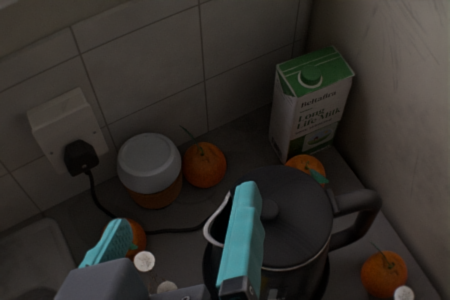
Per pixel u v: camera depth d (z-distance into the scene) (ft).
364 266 2.231
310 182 1.782
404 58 1.844
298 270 1.696
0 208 2.282
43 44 1.653
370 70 2.107
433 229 2.169
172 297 0.665
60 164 2.067
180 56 2.100
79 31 1.696
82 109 1.864
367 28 1.980
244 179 1.794
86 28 1.703
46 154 1.962
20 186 2.232
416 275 2.322
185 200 2.540
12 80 1.703
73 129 1.930
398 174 2.268
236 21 2.096
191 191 2.564
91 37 1.750
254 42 2.282
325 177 2.461
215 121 2.675
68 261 2.369
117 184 2.586
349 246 2.407
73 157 1.947
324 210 1.727
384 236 2.427
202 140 2.708
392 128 2.149
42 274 2.340
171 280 2.339
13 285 2.308
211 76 2.330
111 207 2.524
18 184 2.212
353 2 1.982
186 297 0.652
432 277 2.347
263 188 1.762
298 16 2.283
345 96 2.253
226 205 1.874
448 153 1.840
